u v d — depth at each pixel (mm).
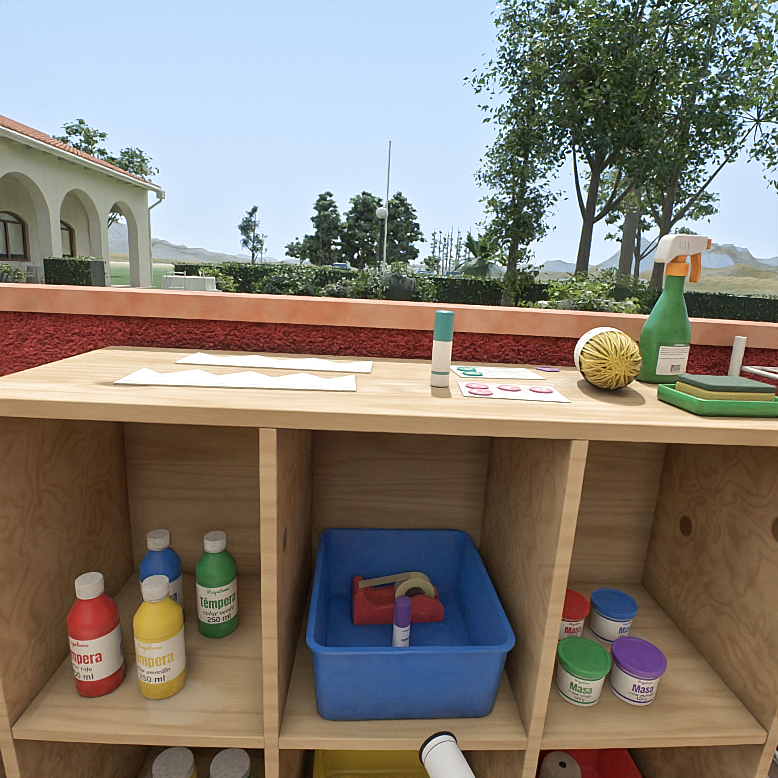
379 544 886
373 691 621
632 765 903
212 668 707
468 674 624
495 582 813
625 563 962
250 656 735
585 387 709
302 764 898
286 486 598
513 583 717
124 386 572
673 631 835
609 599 817
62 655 698
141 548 914
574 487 544
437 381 654
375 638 784
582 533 943
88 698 641
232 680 689
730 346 909
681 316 751
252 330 868
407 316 862
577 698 673
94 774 788
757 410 582
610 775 962
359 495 907
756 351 913
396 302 930
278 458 535
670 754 842
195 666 709
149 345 867
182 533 911
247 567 931
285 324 868
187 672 697
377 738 613
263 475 527
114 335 860
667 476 903
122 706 633
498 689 699
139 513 899
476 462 902
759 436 540
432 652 602
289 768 717
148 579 641
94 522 777
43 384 560
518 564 698
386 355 888
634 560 961
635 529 946
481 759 842
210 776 852
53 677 669
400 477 903
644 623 853
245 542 919
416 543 891
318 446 883
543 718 614
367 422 519
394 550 890
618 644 713
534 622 622
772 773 1087
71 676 674
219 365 717
